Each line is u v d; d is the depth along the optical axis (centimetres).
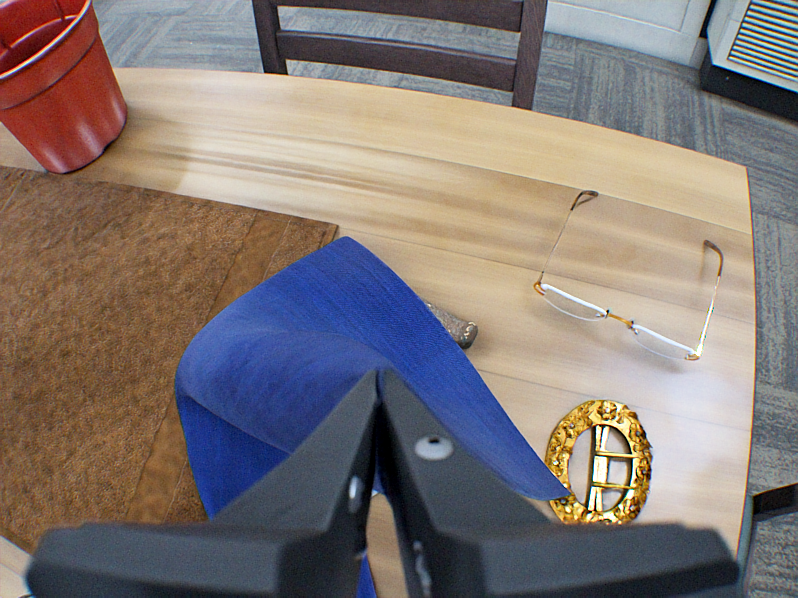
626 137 49.5
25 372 41.6
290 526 7.0
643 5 150.0
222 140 52.5
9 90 39.7
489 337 41.1
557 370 39.5
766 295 121.9
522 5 63.8
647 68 161.7
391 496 10.9
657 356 39.4
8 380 41.4
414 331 39.5
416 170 48.8
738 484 34.2
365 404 10.7
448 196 47.2
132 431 38.8
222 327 33.1
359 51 77.0
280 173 49.8
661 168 47.6
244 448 37.5
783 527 96.0
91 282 45.4
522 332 41.1
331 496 7.7
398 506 10.1
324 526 7.0
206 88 56.7
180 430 38.7
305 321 38.9
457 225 45.8
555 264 43.5
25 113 43.1
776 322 118.4
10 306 44.9
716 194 45.9
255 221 46.9
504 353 40.4
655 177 47.1
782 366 113.1
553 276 43.1
